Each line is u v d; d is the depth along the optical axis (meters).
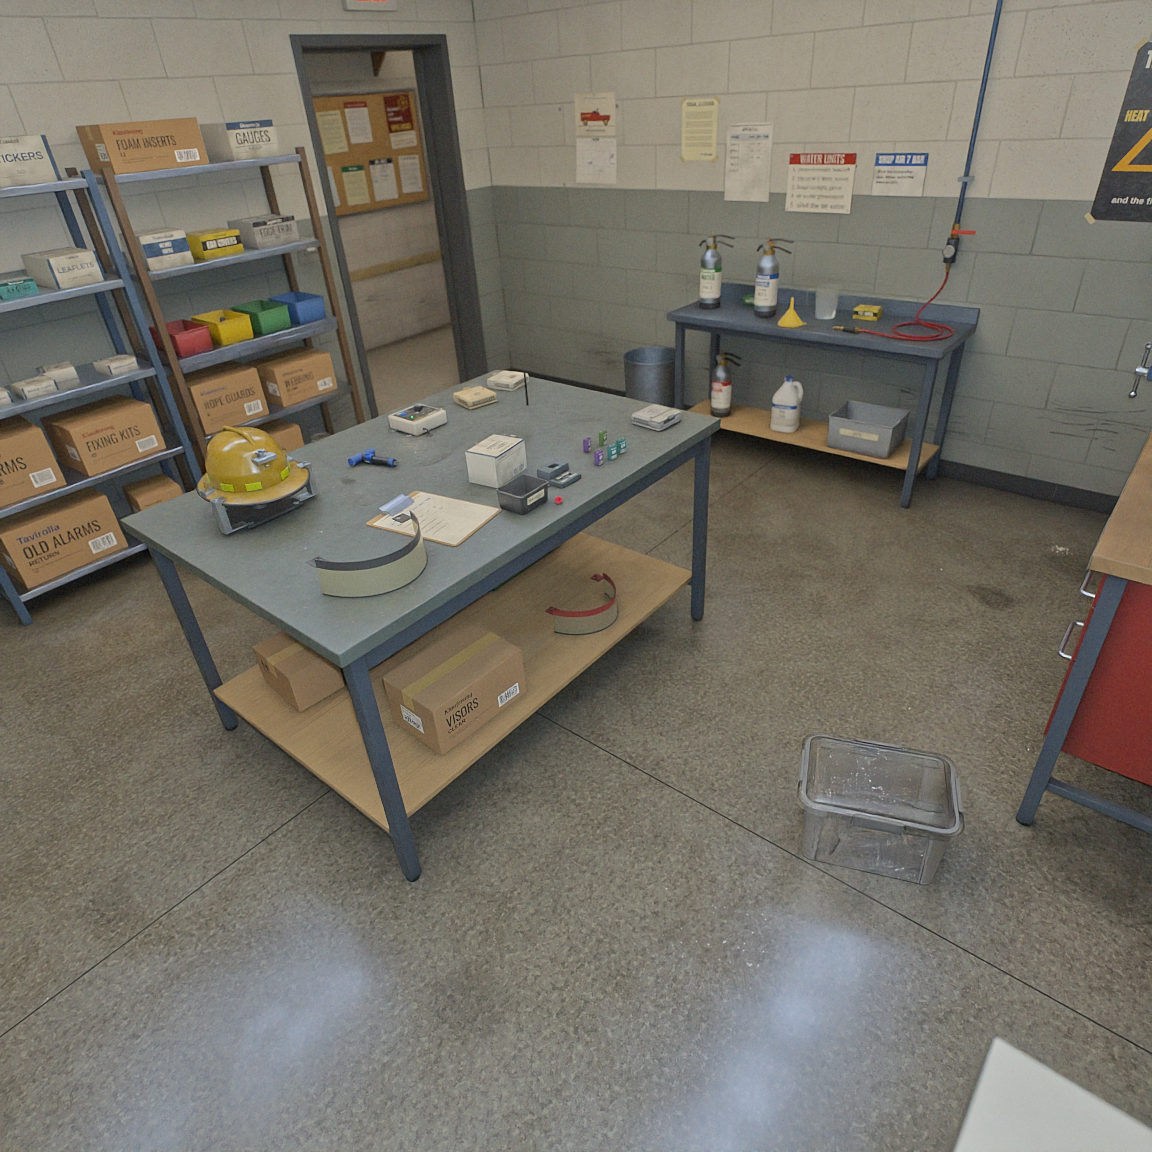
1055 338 3.391
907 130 3.396
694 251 4.326
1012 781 2.292
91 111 3.272
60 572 3.404
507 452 2.265
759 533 3.621
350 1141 1.601
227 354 3.641
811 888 2.032
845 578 3.258
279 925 2.035
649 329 4.762
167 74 3.447
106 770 2.559
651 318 4.716
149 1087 1.714
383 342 6.831
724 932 1.942
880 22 3.281
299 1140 1.608
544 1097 1.649
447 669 2.305
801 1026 1.740
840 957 1.870
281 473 2.124
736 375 4.511
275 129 3.880
